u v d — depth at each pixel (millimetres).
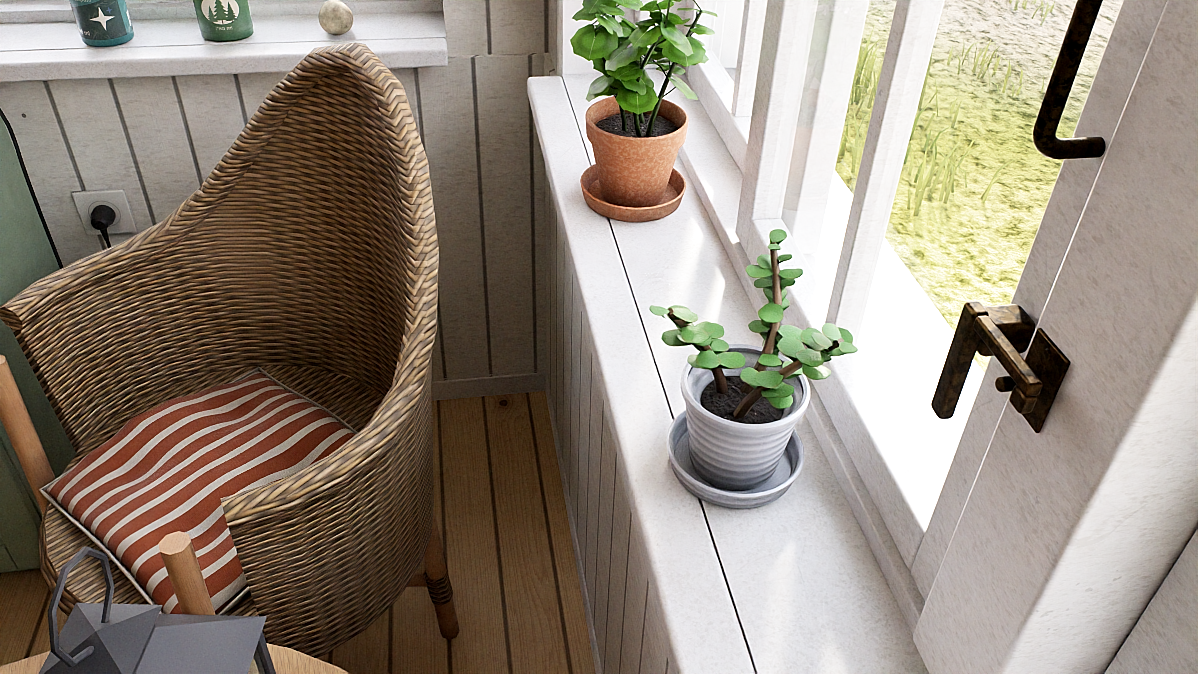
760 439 721
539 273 1851
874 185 717
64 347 1291
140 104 1518
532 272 1847
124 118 1528
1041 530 489
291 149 1278
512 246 1802
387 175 1190
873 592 703
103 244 1659
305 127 1249
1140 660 520
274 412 1341
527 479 1837
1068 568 481
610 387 876
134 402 1418
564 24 1389
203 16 1467
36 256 1566
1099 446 439
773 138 932
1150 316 400
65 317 1283
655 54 1023
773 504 768
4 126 1489
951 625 591
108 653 525
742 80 1153
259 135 1263
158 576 1125
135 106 1519
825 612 687
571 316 1486
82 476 1259
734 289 1004
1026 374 461
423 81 1572
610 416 862
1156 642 507
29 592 1599
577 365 1459
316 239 1349
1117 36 434
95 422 1366
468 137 1648
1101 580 494
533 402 2012
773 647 663
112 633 533
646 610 1017
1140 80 395
